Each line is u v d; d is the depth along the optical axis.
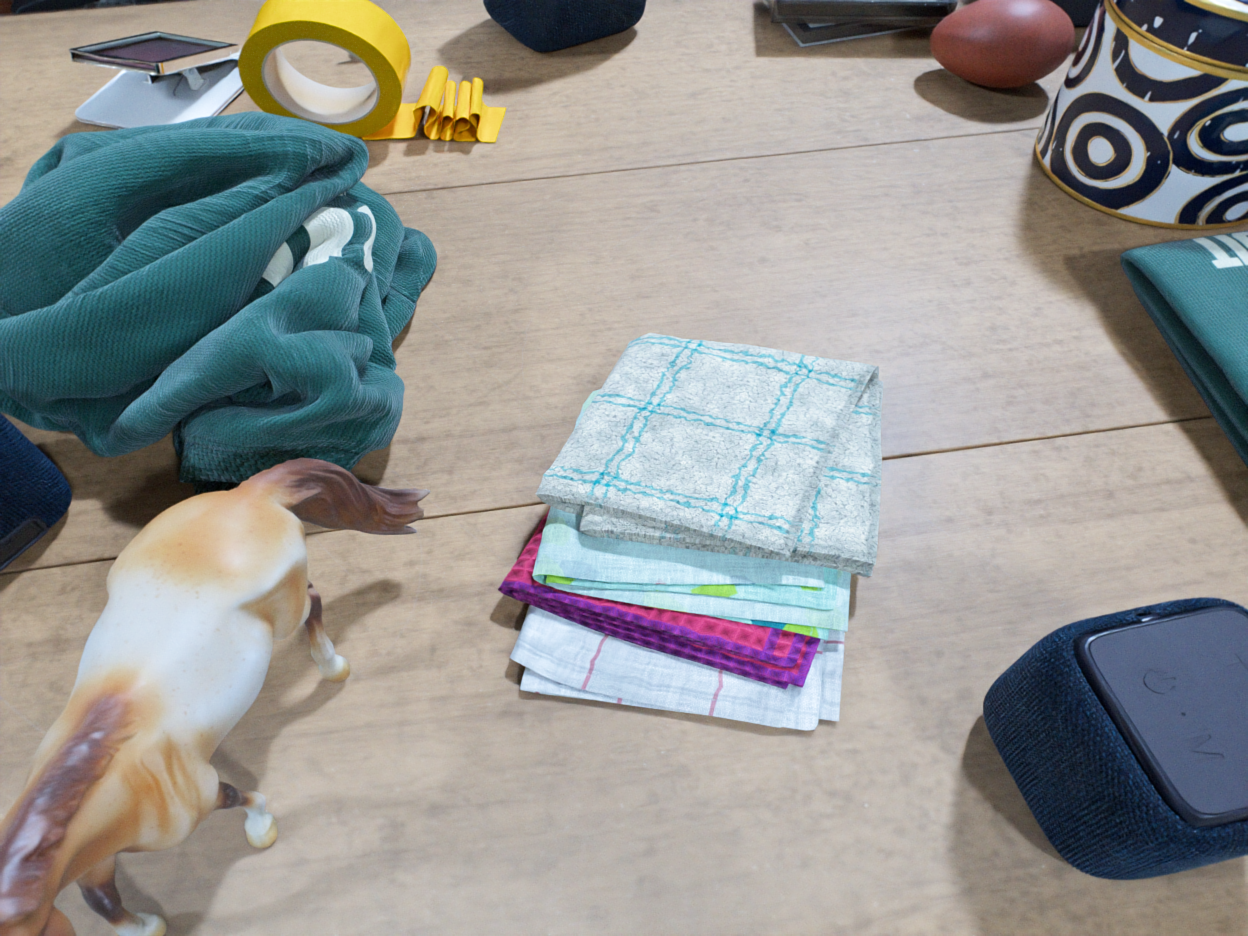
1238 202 0.549
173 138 0.443
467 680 0.412
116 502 0.463
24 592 0.436
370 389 0.436
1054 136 0.579
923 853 0.373
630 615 0.414
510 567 0.443
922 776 0.390
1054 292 0.540
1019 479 0.470
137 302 0.426
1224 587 0.437
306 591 0.338
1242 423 0.458
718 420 0.454
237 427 0.423
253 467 0.435
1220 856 0.305
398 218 0.528
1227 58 0.475
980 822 0.379
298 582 0.331
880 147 0.611
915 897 0.364
